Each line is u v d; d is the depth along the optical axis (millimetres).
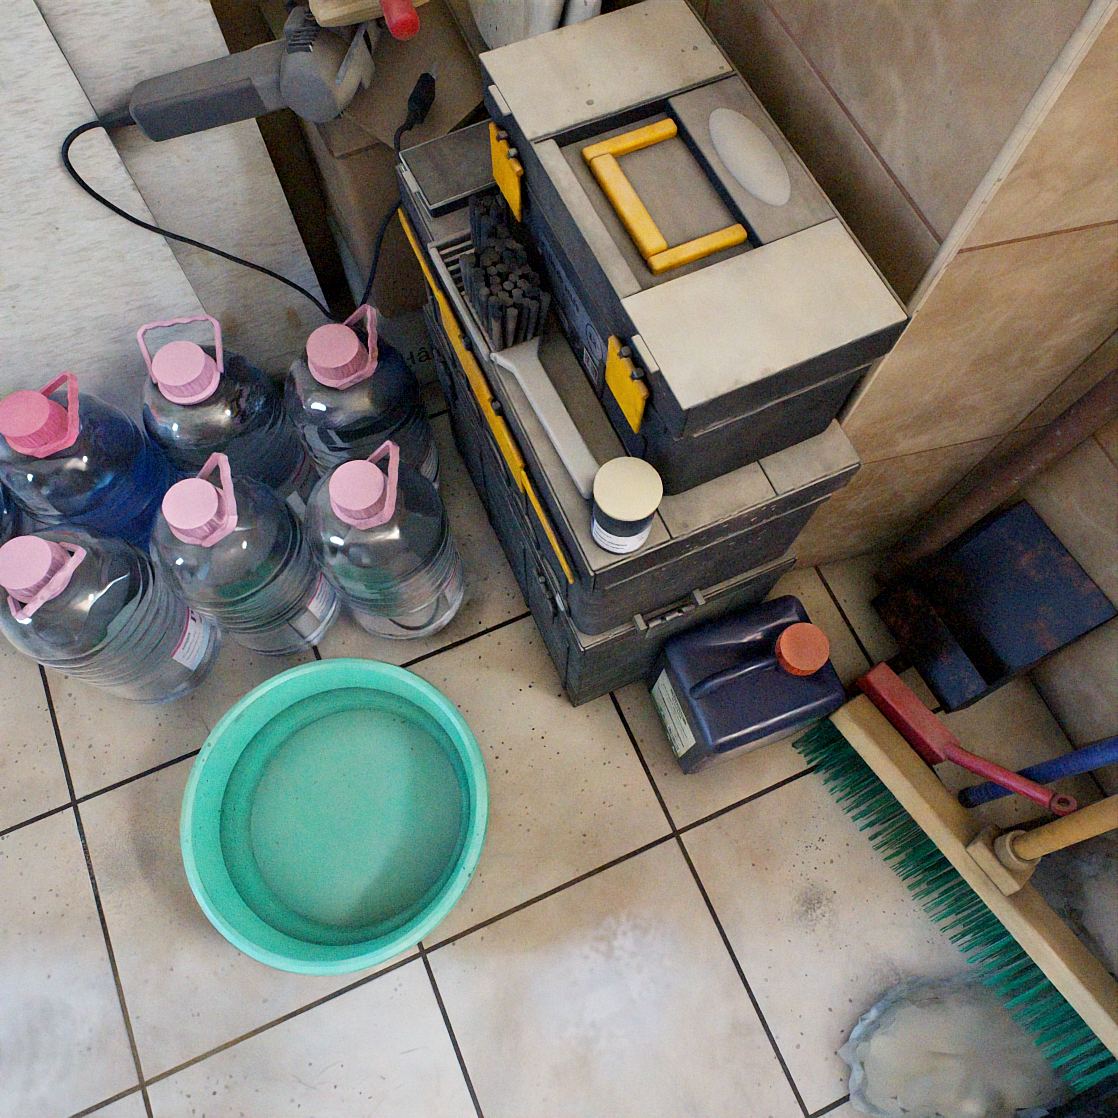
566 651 932
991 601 1053
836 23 576
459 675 1134
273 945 908
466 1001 1002
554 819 1073
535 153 587
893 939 1032
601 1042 989
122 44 811
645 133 598
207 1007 995
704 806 1081
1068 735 1124
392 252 981
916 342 662
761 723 904
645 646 952
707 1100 971
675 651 930
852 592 1182
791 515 722
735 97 607
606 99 600
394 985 1006
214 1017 992
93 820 1064
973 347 692
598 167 585
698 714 910
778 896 1047
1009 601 1037
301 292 1074
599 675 991
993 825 952
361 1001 1000
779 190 576
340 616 1158
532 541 871
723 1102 971
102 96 842
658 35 622
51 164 854
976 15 470
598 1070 980
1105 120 475
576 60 612
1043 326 686
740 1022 999
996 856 919
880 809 1022
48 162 851
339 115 814
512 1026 994
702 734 908
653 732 1112
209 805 969
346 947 934
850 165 618
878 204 606
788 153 590
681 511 657
